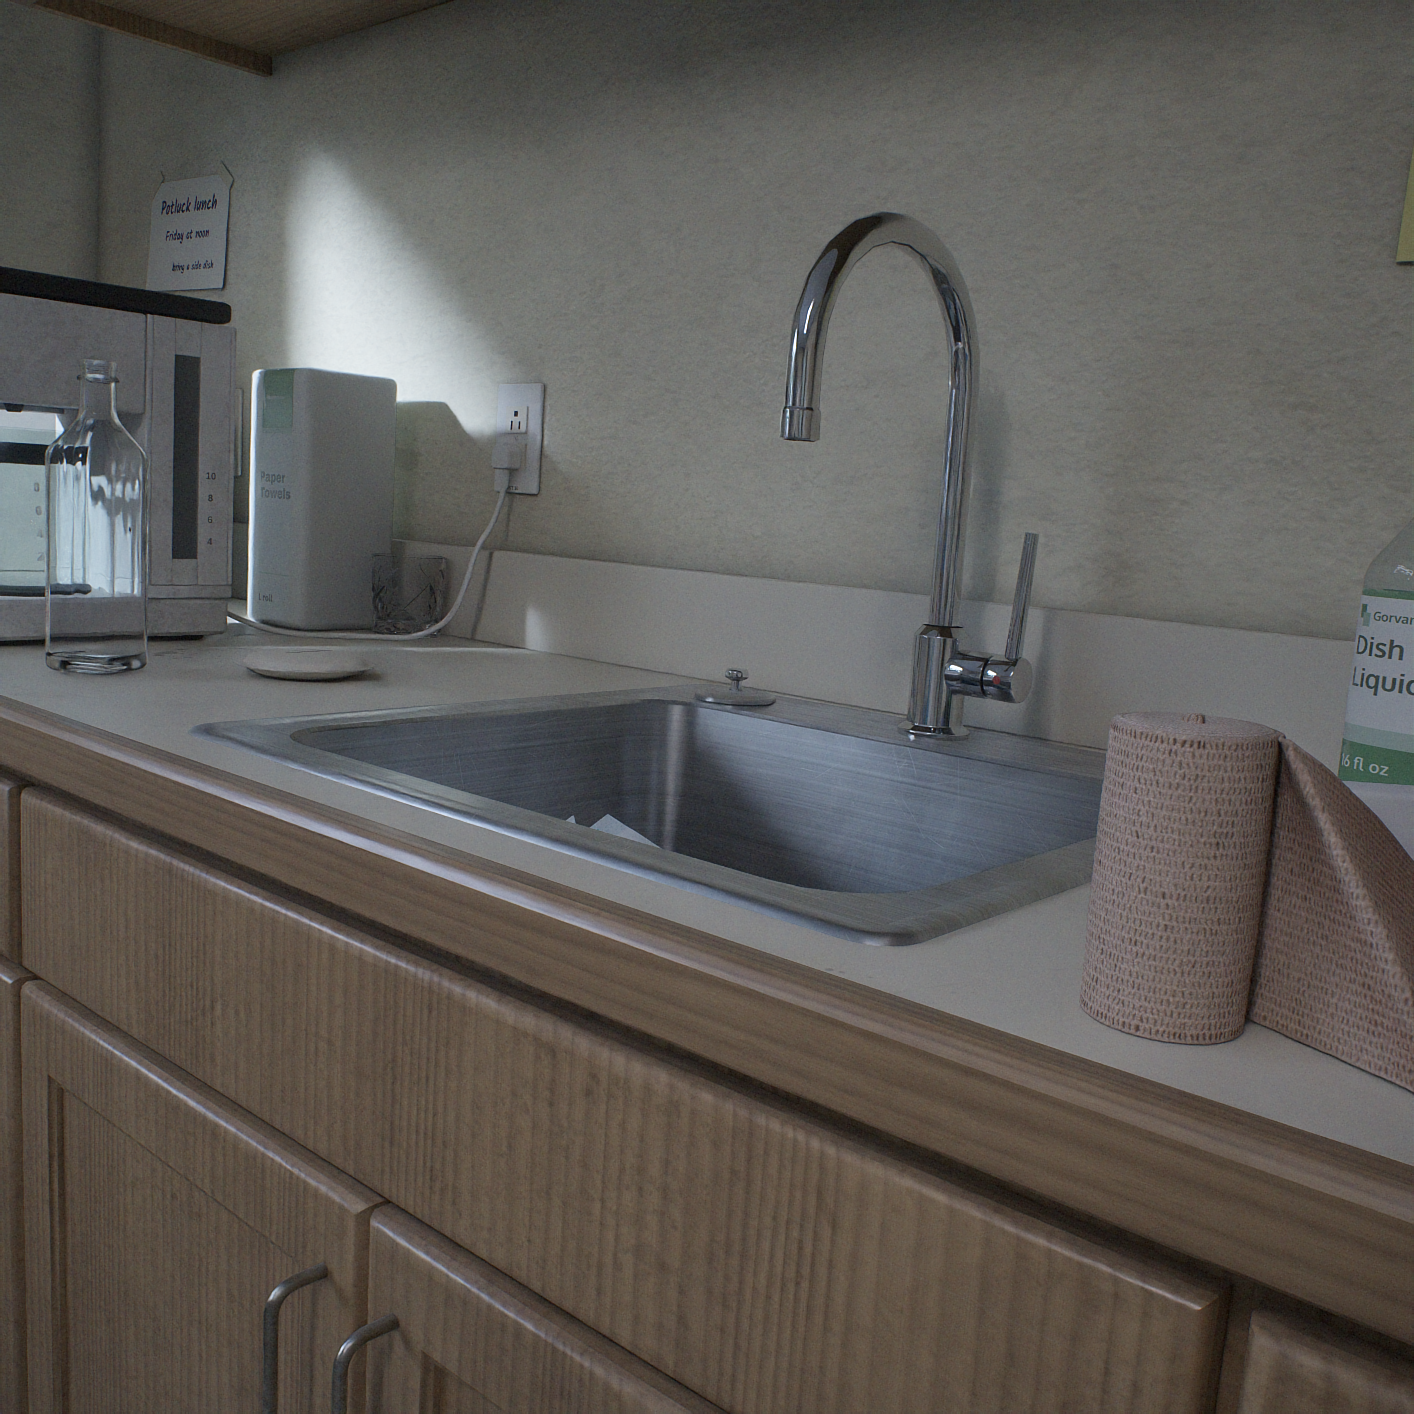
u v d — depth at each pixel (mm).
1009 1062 420
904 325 1138
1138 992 439
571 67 1375
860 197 1158
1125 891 441
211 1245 804
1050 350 1053
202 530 1313
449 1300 638
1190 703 978
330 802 693
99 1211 904
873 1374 479
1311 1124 382
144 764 776
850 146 1161
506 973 573
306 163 1691
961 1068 428
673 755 1124
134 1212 869
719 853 1101
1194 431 983
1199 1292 404
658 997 515
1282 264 935
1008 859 932
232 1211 774
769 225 1224
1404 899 436
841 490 1191
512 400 1458
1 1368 1024
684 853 1123
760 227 1231
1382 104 886
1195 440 983
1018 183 1061
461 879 590
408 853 617
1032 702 1061
